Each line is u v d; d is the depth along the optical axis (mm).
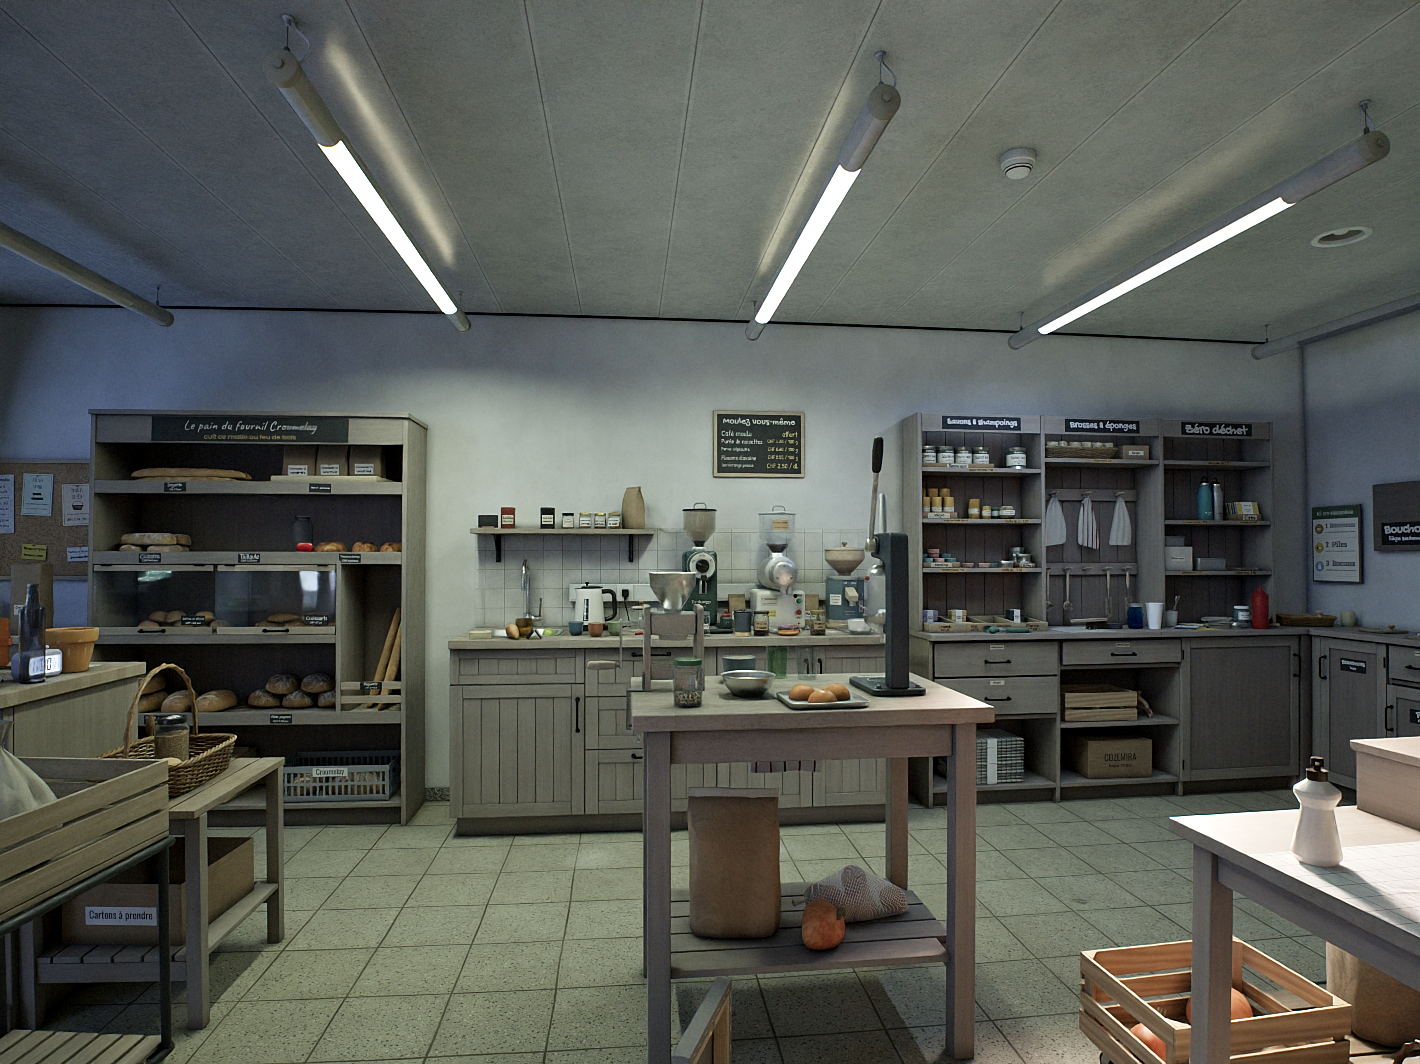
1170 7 1780
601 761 3576
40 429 3902
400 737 4039
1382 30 1827
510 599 4142
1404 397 4038
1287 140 2351
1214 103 2166
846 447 4359
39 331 3911
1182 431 4311
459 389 4137
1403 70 1980
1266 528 4394
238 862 2403
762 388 4315
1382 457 4167
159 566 3601
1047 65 2013
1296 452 4666
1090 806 3972
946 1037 2005
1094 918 2732
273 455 4000
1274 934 2580
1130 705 4112
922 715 1940
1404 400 4038
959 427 4169
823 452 4344
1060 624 4438
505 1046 2017
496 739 3533
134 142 2364
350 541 4033
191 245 3182
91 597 3562
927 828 3674
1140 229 3039
